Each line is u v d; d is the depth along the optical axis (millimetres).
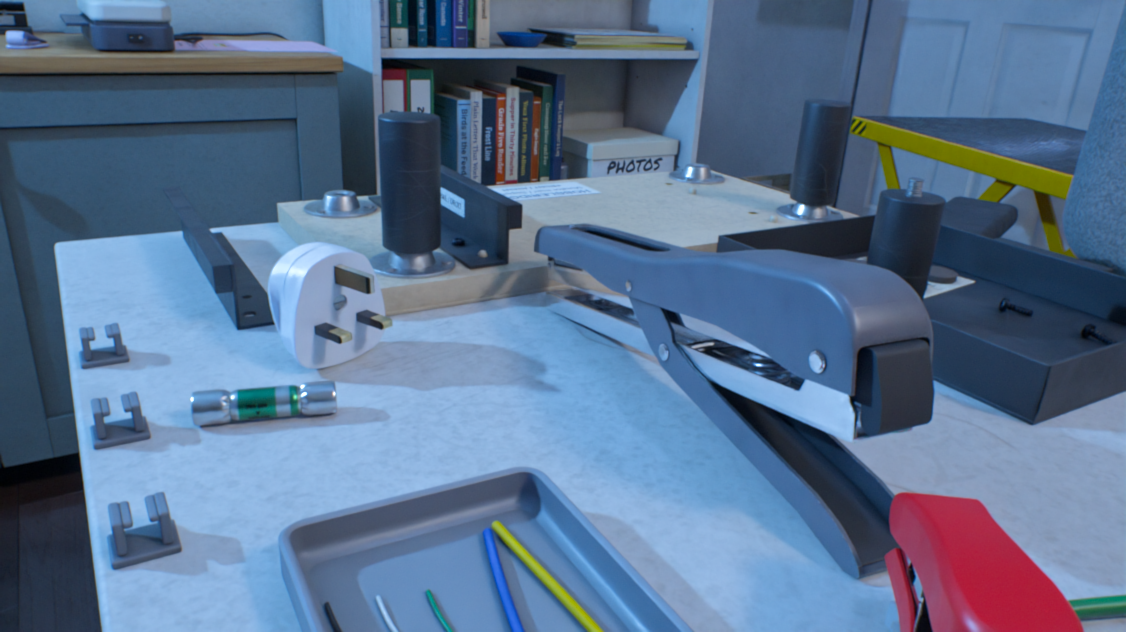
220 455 301
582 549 249
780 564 259
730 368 302
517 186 652
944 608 186
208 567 244
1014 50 2188
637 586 224
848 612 240
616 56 1806
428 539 255
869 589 250
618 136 2023
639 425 337
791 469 275
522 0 1951
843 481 286
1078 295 486
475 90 1737
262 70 1304
